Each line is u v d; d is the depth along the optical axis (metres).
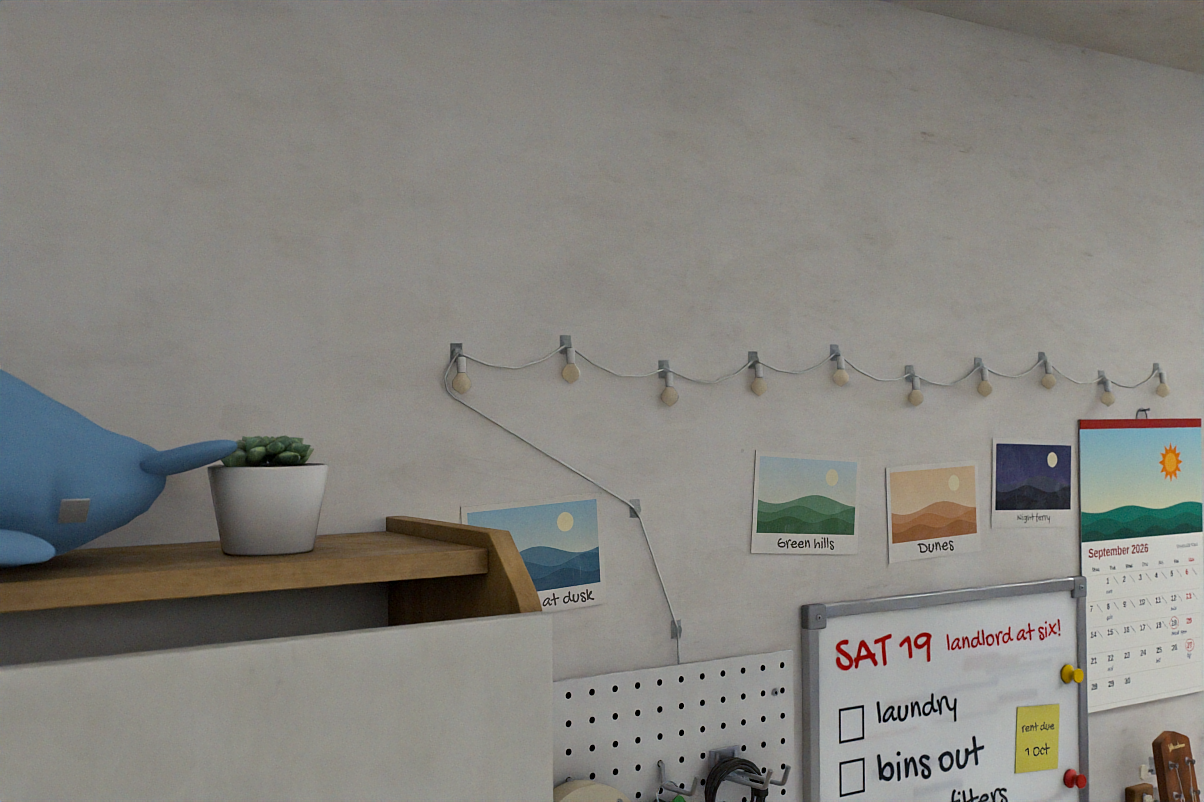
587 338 1.226
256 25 1.057
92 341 0.984
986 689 1.506
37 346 0.964
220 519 0.913
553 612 1.201
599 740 1.201
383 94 1.116
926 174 1.478
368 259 1.106
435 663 0.848
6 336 0.952
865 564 1.418
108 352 0.990
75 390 0.977
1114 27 1.551
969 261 1.515
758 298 1.341
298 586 0.869
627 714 1.218
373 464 1.106
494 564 0.939
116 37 0.998
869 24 1.432
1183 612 1.722
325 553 0.920
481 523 1.160
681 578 1.282
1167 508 1.707
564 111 1.216
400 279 1.122
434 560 0.924
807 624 1.356
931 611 1.459
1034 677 1.552
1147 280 1.698
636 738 1.223
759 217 1.343
